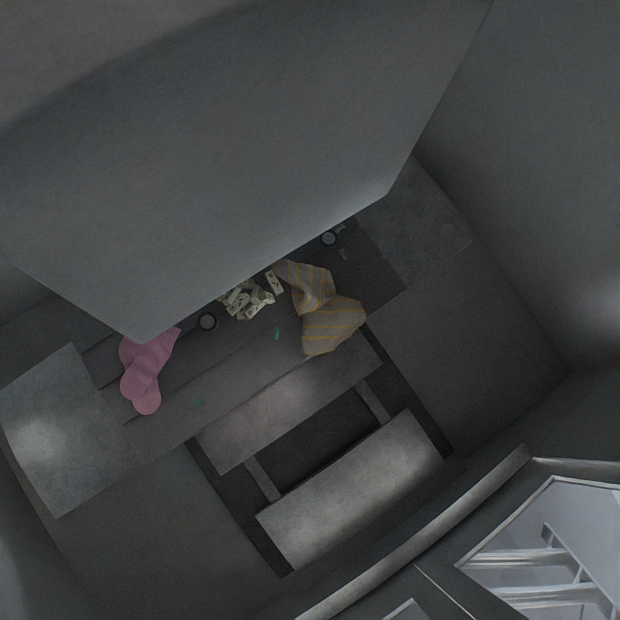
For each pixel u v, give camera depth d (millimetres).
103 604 1351
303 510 1443
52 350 1603
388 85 300
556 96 1043
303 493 1454
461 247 1572
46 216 206
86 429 1305
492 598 825
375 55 253
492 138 1381
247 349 1282
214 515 1552
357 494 1458
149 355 1243
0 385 1511
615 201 1070
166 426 1215
